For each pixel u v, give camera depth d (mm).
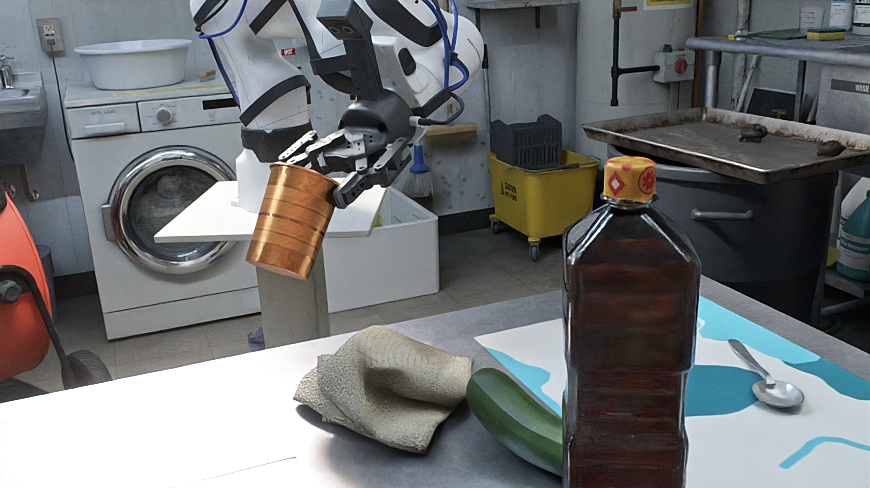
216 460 711
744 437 709
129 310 2878
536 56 3814
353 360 734
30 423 785
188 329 2977
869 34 2608
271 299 1442
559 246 3669
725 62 3601
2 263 2130
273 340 1467
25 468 712
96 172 2709
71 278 3302
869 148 1954
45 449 740
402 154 860
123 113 2686
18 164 2933
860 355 844
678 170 1891
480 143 3830
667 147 1940
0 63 3000
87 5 3055
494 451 706
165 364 2715
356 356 738
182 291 2928
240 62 1319
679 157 1925
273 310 1448
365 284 3075
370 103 898
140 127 2853
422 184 3658
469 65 997
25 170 3083
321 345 921
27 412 805
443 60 963
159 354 2789
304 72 3428
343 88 1044
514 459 694
